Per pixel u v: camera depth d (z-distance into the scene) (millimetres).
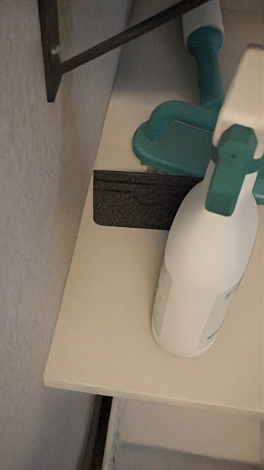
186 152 527
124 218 506
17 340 317
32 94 270
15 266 286
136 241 510
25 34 243
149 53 674
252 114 248
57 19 283
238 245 347
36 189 309
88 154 509
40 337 393
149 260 498
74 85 383
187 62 668
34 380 395
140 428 1254
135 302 472
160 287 394
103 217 507
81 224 517
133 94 628
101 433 1246
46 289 389
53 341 447
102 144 579
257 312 474
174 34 699
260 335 461
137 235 514
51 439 543
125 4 648
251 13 736
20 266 297
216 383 435
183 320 393
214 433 1257
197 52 636
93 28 432
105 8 484
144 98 625
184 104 494
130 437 1241
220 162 271
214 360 446
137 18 714
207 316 383
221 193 281
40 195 322
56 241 401
